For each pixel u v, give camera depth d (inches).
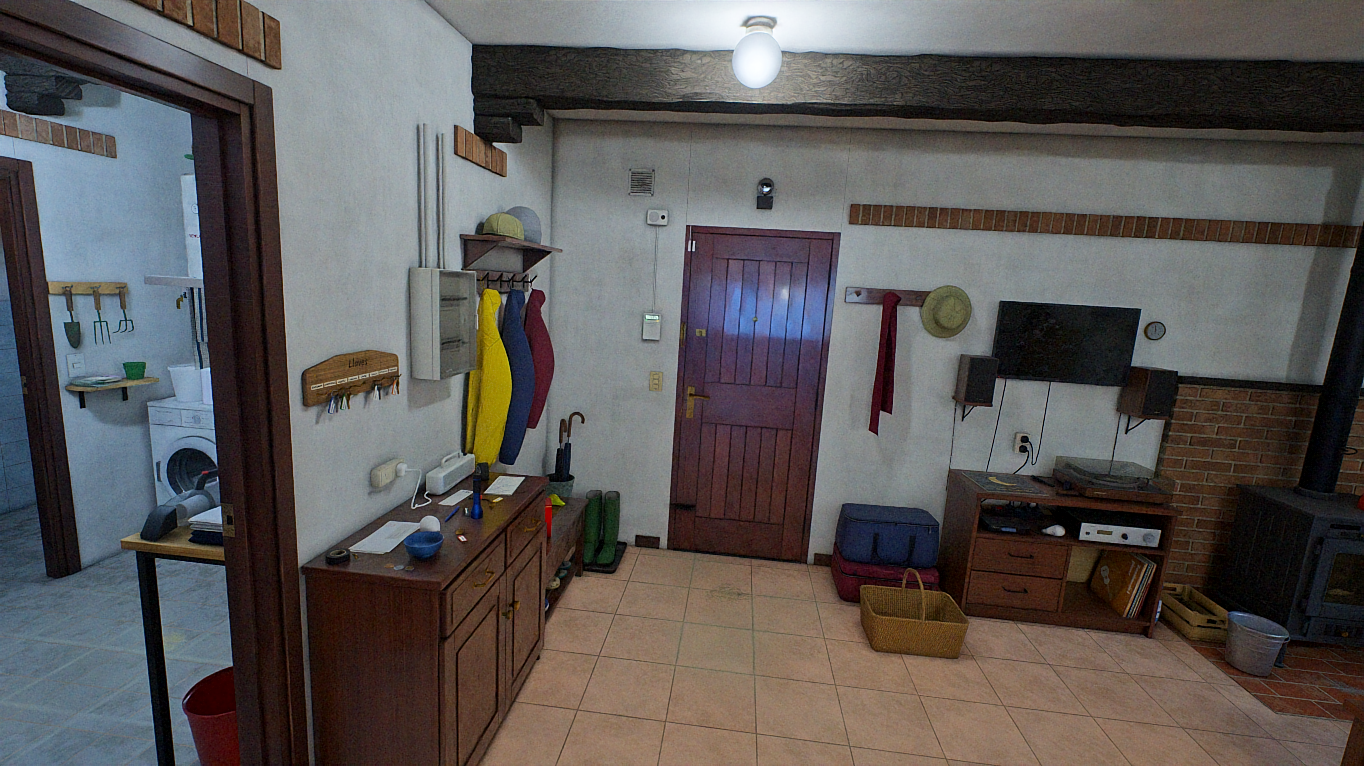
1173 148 123.83
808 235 134.58
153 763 78.26
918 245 132.48
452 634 67.63
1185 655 117.41
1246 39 78.15
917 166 129.84
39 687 90.60
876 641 111.89
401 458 84.09
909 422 139.10
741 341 140.77
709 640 112.96
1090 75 86.00
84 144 118.68
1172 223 125.54
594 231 139.91
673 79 92.60
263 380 58.26
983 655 113.38
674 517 149.27
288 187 59.75
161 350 138.61
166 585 120.72
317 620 66.95
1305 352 127.39
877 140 129.87
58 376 117.95
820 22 80.55
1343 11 69.76
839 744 88.71
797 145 131.85
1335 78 83.15
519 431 113.12
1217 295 127.46
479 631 75.38
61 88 106.00
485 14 84.24
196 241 132.14
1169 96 85.44
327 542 69.74
